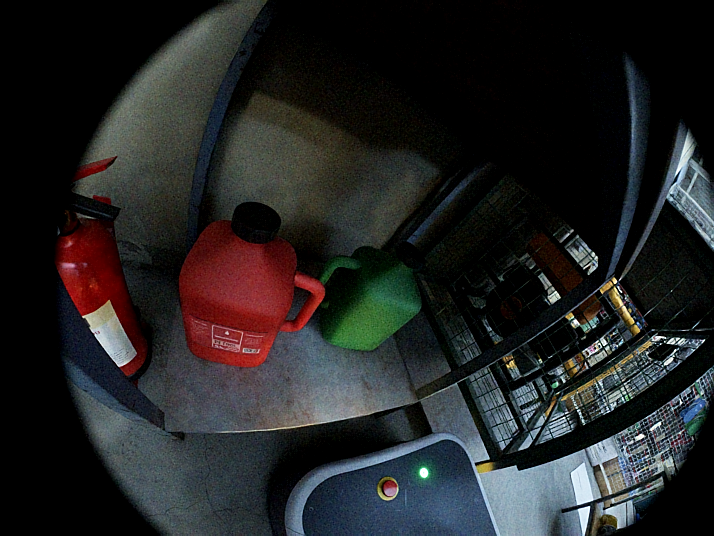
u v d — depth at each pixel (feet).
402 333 2.995
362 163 1.621
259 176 1.390
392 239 2.439
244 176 1.336
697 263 0.620
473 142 1.524
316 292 1.108
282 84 0.935
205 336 0.819
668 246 1.006
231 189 1.364
